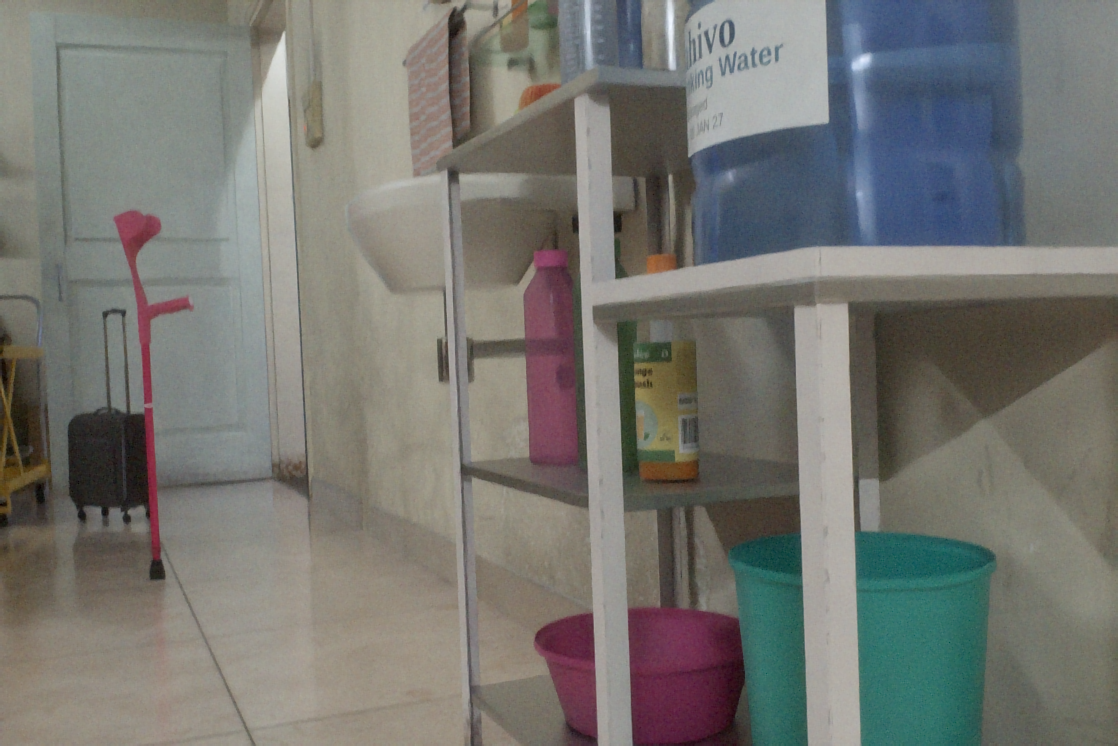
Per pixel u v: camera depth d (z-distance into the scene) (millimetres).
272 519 3822
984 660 912
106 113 4797
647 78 1028
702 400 1539
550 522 2069
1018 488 1028
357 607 2427
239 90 5008
